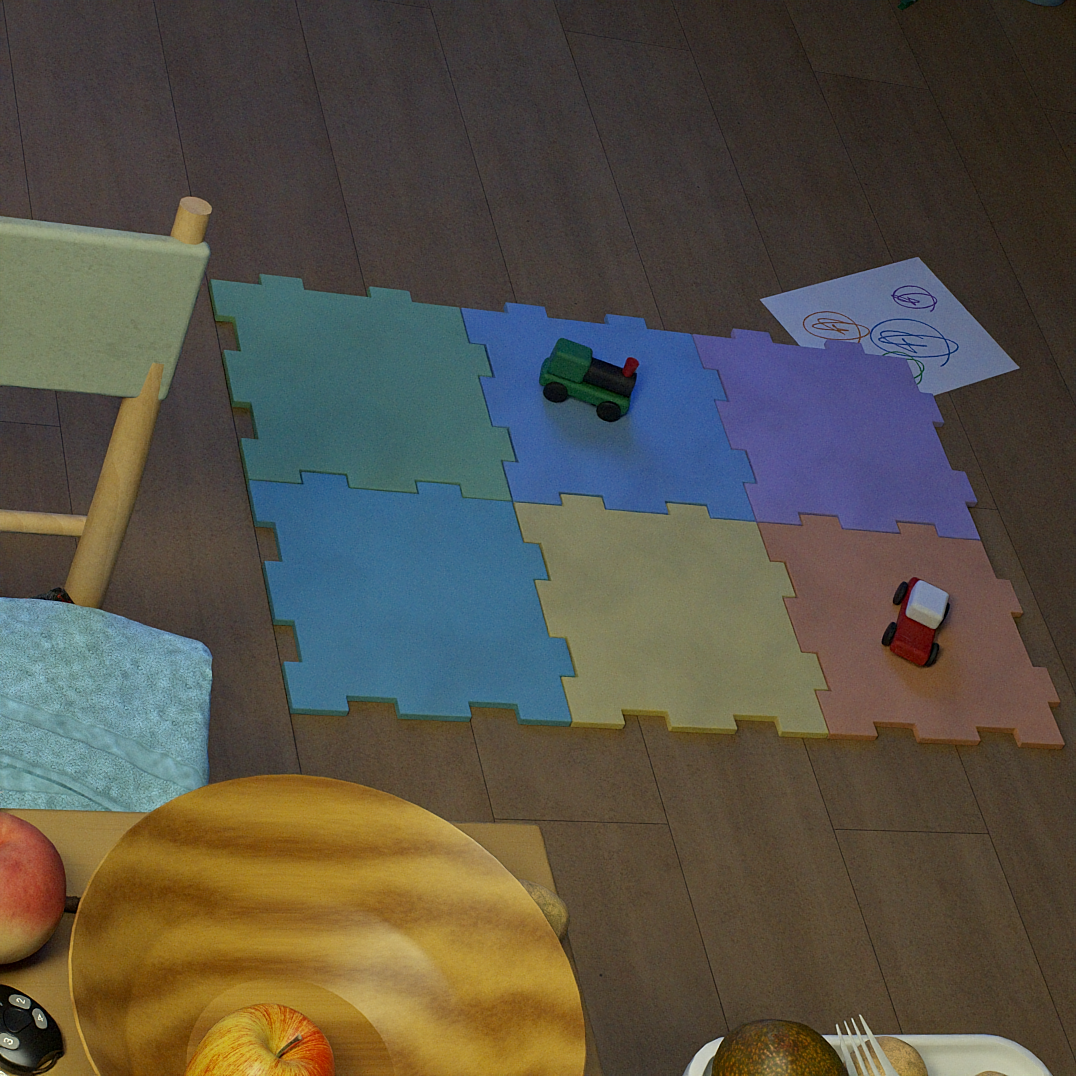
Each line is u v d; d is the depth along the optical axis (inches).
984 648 118.77
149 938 56.17
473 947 58.38
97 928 54.33
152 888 56.19
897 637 115.52
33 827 55.60
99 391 70.94
